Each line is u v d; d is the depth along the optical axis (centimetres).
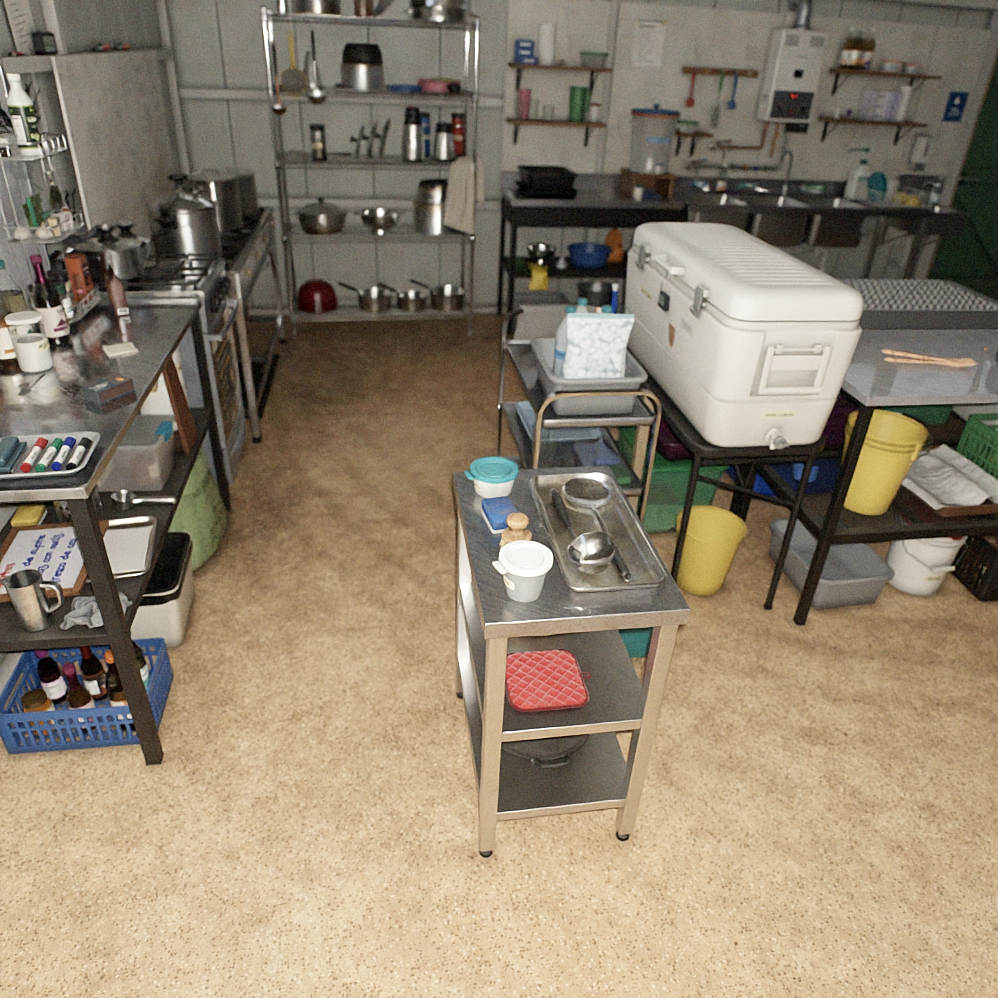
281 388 429.2
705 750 219.3
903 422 260.2
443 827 194.2
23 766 203.8
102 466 170.7
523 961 166.2
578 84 490.0
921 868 189.1
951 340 272.1
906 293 325.1
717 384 220.9
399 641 253.7
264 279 529.3
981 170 573.3
